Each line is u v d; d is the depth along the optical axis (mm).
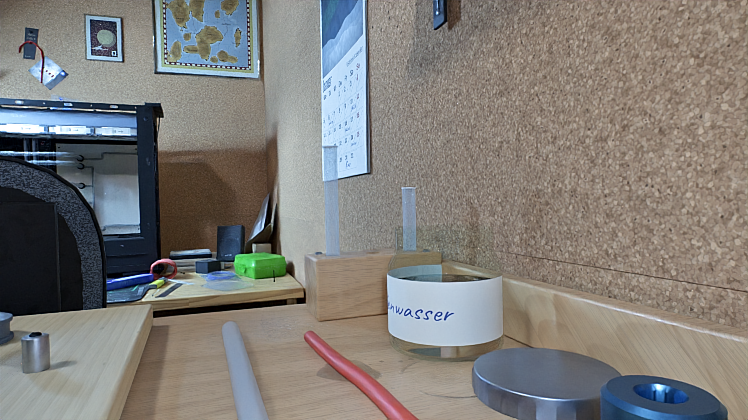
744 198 215
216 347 343
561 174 326
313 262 420
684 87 240
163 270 1614
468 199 446
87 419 186
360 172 742
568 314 290
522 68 364
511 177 381
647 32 259
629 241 275
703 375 211
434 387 262
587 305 275
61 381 227
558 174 329
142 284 1318
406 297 307
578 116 310
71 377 232
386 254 439
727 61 220
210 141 1978
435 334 297
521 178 369
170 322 420
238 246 1595
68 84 1802
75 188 676
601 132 292
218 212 1993
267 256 1429
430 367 293
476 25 424
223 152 1996
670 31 247
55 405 199
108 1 1844
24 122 1364
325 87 957
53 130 1391
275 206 1770
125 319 348
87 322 342
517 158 373
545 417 215
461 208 459
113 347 280
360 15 729
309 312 446
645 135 262
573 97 314
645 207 264
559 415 213
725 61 221
